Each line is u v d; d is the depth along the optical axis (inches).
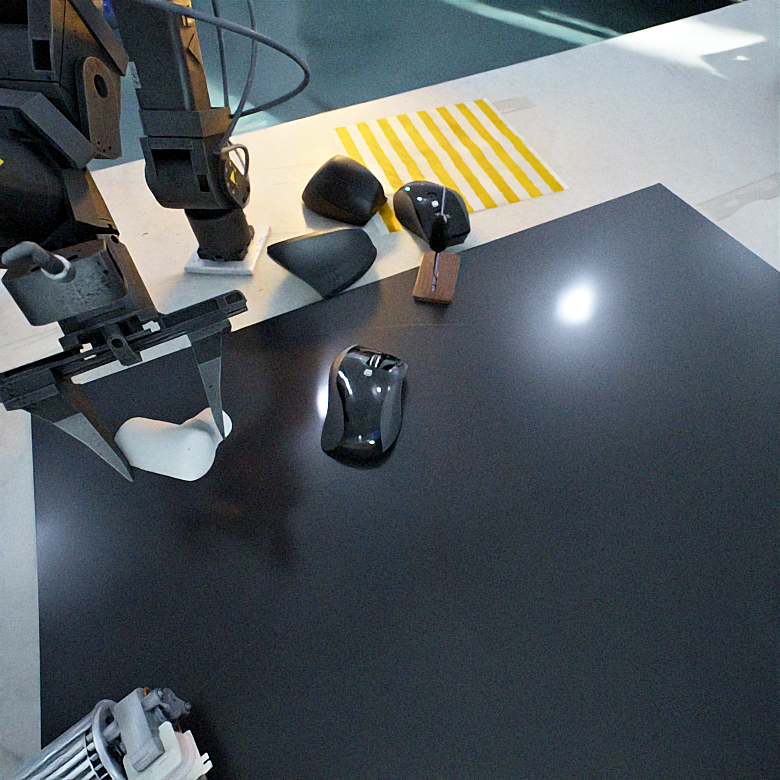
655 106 31.43
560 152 28.70
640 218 24.96
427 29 106.80
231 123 19.28
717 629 14.36
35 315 9.74
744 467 17.20
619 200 25.82
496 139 29.49
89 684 13.86
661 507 16.44
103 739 11.40
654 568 15.34
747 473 17.07
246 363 20.17
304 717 13.31
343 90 92.09
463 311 21.57
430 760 12.75
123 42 17.20
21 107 10.84
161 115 18.01
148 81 17.70
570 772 12.58
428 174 27.62
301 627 14.56
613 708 13.32
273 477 17.30
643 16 108.01
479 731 13.07
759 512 16.29
